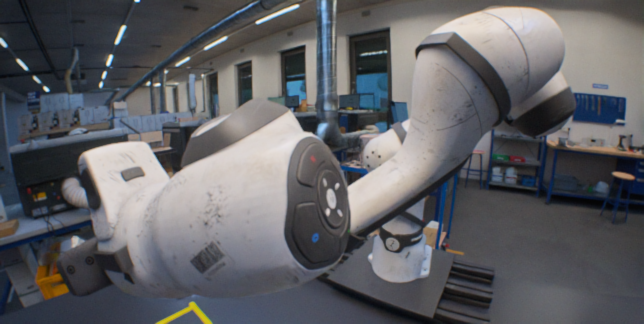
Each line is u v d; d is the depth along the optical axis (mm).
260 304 560
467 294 511
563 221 2204
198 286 105
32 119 1532
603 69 2335
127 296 502
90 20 3093
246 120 160
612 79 2266
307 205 102
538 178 3305
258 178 99
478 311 481
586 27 2357
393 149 478
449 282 561
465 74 177
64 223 795
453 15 3669
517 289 521
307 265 103
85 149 977
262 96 6960
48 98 1823
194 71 9515
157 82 11941
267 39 6470
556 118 241
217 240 95
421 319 487
